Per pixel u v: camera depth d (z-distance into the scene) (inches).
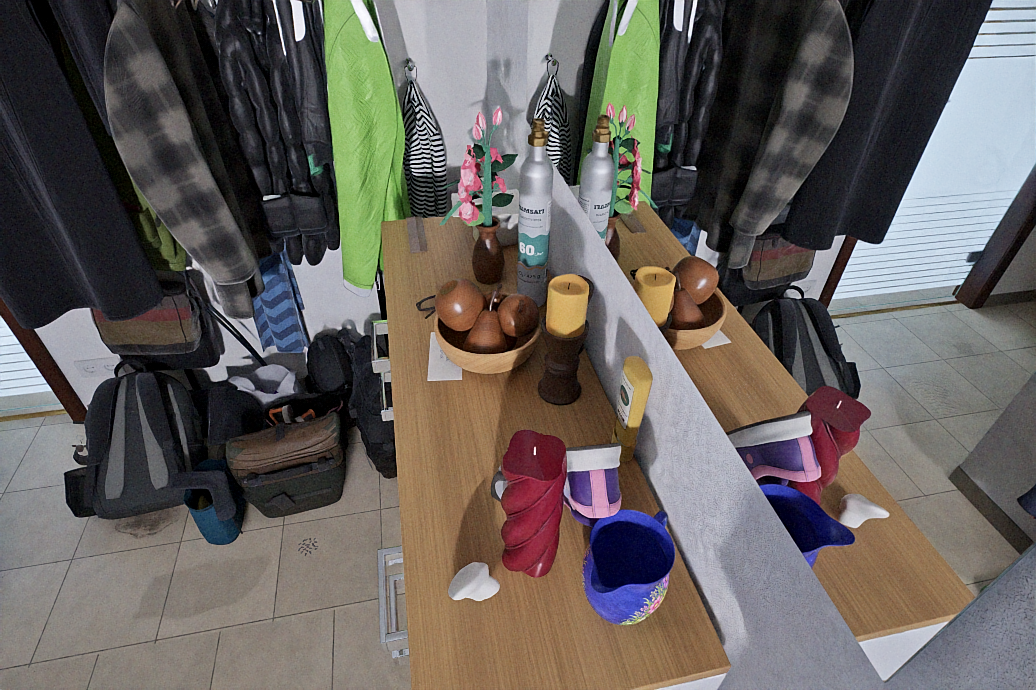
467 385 39.76
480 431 36.60
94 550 75.95
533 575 29.19
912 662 16.50
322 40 55.76
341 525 79.52
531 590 28.71
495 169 43.79
